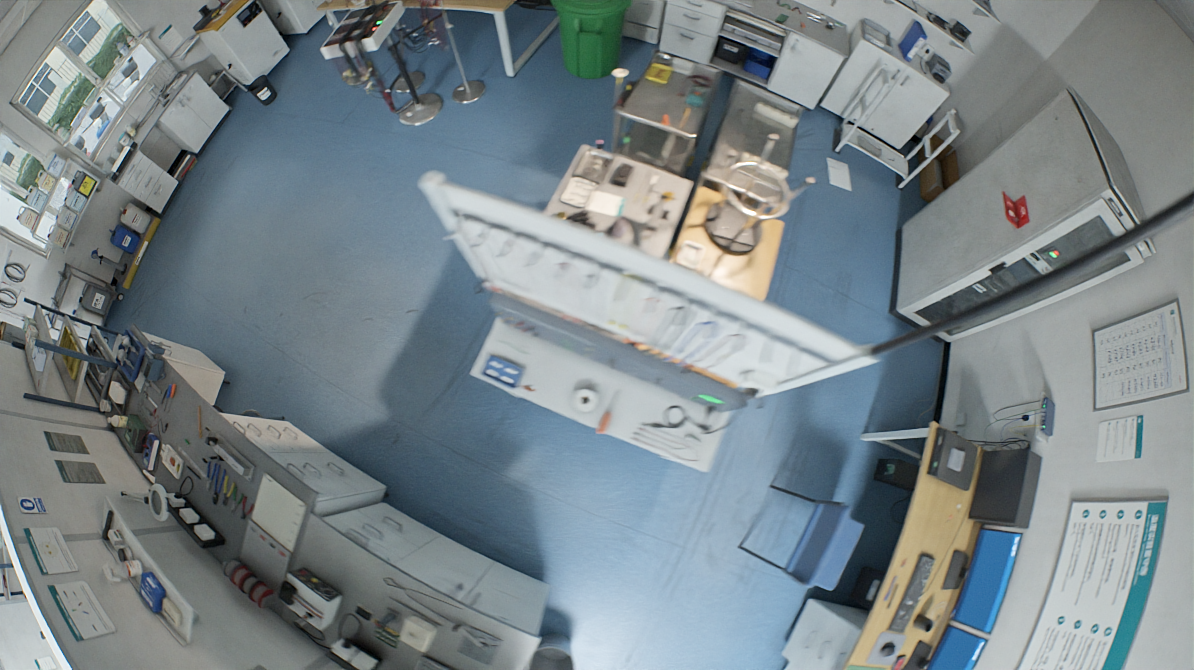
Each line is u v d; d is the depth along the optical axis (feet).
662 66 6.546
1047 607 2.674
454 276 8.595
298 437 7.036
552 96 9.777
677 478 7.669
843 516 4.935
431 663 4.307
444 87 9.957
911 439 7.744
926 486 5.185
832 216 8.998
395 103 9.872
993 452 4.949
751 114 6.420
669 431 5.045
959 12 5.057
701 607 7.062
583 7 7.587
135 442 4.710
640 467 7.723
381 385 8.066
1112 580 1.679
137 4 4.314
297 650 3.971
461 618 4.571
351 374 8.115
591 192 5.723
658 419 5.079
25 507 1.520
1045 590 2.906
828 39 7.330
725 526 7.441
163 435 5.007
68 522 2.229
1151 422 1.860
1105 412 2.912
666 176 5.870
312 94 10.209
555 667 6.547
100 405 4.809
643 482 7.658
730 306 2.580
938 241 6.893
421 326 8.348
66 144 4.331
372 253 8.751
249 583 4.141
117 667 1.380
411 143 9.478
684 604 7.086
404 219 8.939
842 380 8.076
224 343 8.279
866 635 4.648
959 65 6.419
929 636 4.521
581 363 5.237
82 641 1.184
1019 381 5.300
